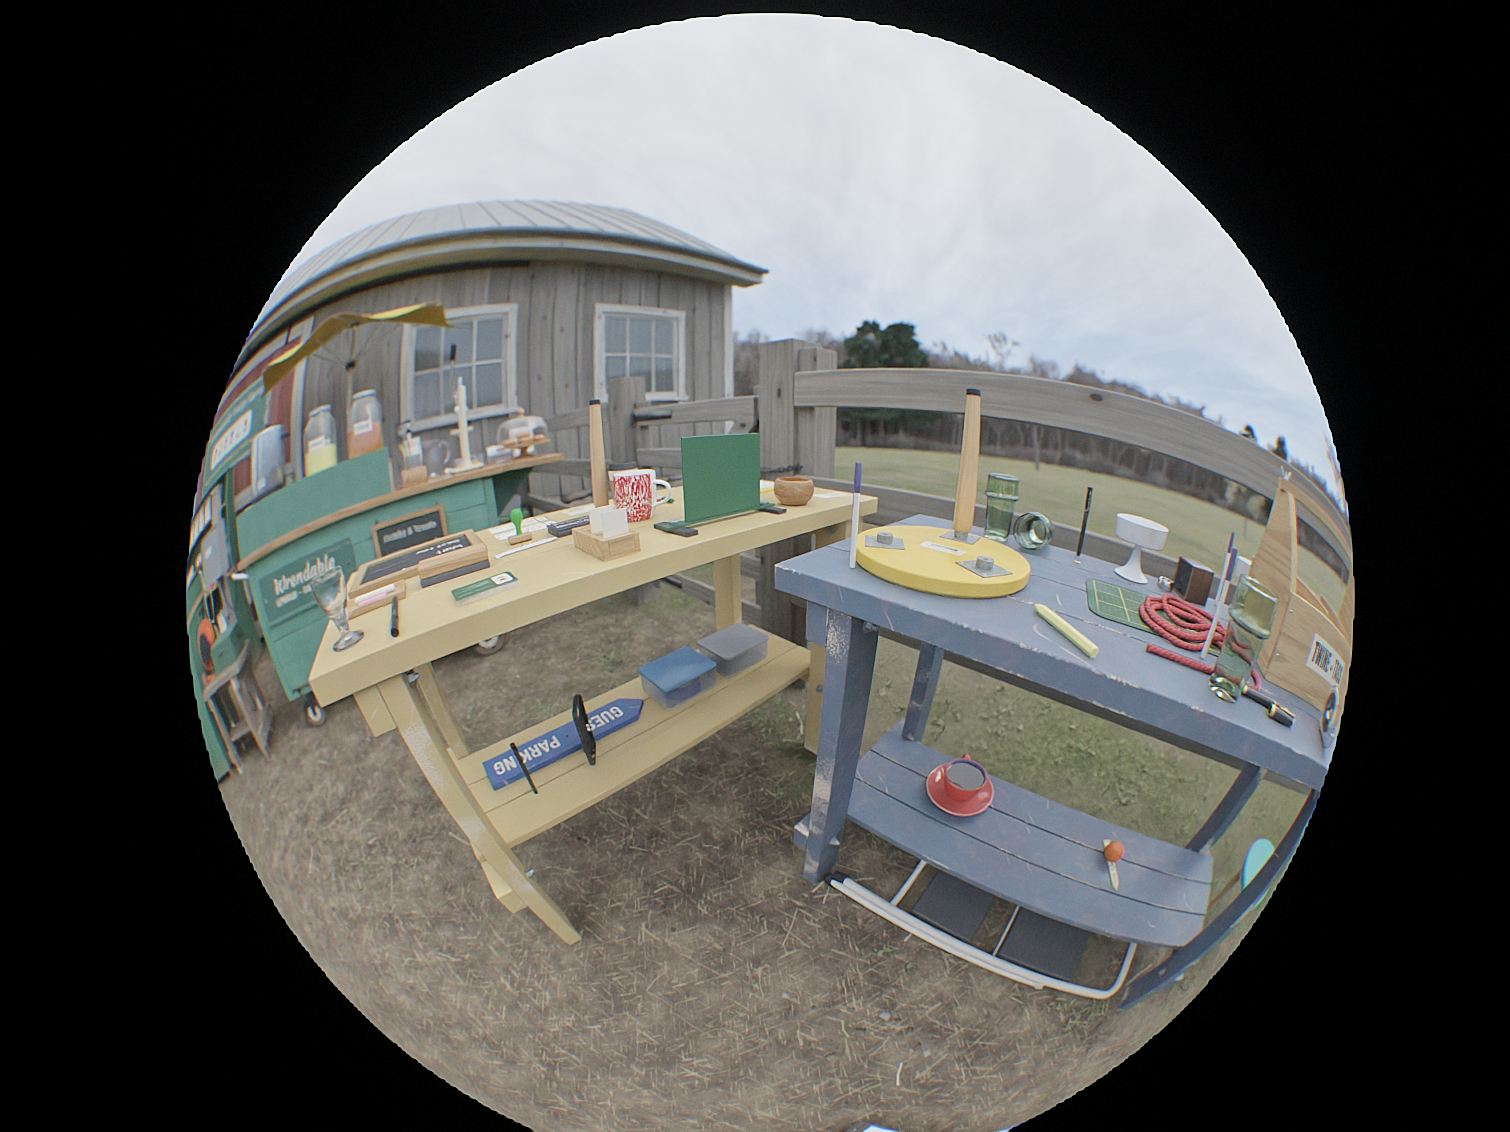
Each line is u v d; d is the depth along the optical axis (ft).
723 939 2.283
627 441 6.409
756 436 2.466
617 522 1.835
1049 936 1.789
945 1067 1.077
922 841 2.366
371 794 2.720
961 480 2.006
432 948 1.504
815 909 2.531
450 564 1.606
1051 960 1.590
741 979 1.974
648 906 2.494
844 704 1.974
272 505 2.135
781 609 4.943
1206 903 0.905
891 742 3.317
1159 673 0.986
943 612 1.467
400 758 3.373
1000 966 1.703
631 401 6.204
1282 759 0.409
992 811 2.512
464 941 1.729
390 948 1.220
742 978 1.982
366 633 1.097
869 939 2.246
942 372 2.786
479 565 1.721
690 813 3.421
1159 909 1.202
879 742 3.326
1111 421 2.011
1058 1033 0.961
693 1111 0.852
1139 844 1.816
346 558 3.430
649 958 2.068
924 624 1.488
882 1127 0.595
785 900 2.616
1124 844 1.879
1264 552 0.919
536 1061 0.935
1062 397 2.214
